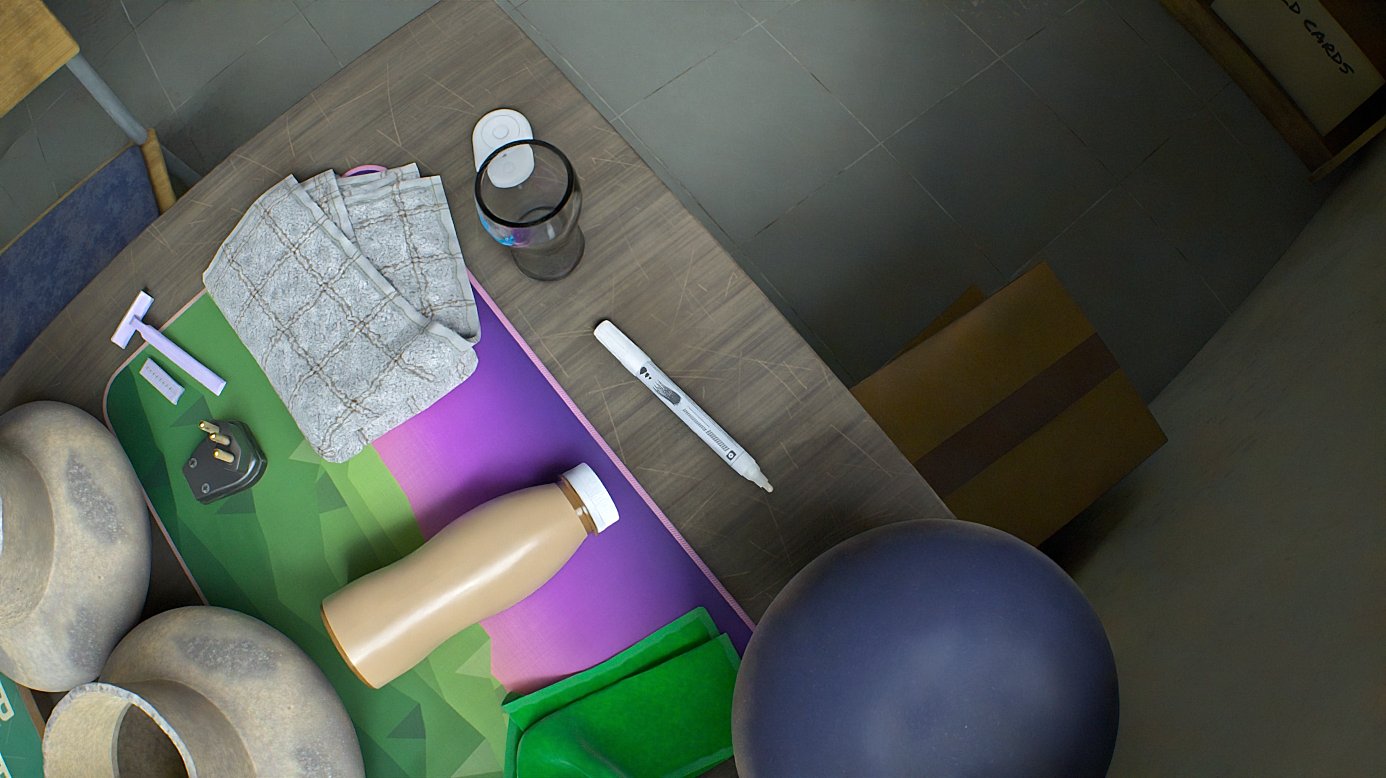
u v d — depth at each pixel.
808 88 1.462
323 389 0.536
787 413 0.579
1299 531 0.524
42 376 0.577
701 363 0.585
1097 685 0.397
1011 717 0.379
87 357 0.581
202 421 0.514
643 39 1.479
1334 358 0.738
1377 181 1.143
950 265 1.398
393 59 0.632
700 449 0.573
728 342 0.588
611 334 0.573
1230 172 1.451
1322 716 0.332
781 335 0.589
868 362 1.363
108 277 0.594
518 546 0.500
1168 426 1.121
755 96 1.457
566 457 0.568
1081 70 1.485
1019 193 1.428
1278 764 0.332
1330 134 1.371
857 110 1.454
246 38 1.485
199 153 1.432
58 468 0.467
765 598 0.554
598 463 0.567
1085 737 0.385
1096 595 0.782
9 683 0.505
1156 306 1.391
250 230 0.572
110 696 0.401
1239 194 1.442
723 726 0.531
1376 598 0.368
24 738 0.497
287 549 0.552
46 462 0.465
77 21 1.513
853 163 1.433
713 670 0.536
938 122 1.453
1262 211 1.436
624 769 0.510
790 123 1.447
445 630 0.495
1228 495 0.709
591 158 0.614
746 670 0.426
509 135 0.605
